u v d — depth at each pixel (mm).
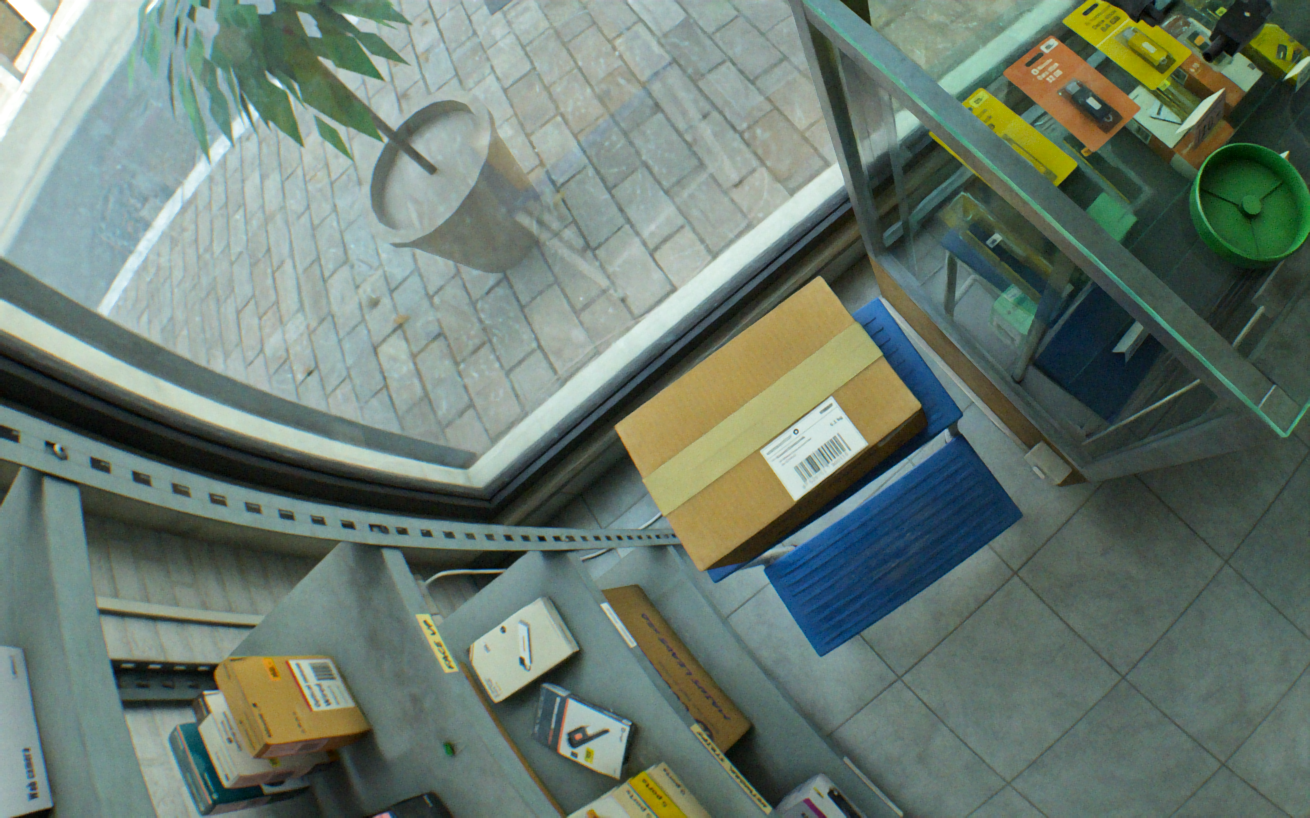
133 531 311
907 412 659
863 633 1050
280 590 519
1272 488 1137
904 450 797
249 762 192
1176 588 1061
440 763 317
